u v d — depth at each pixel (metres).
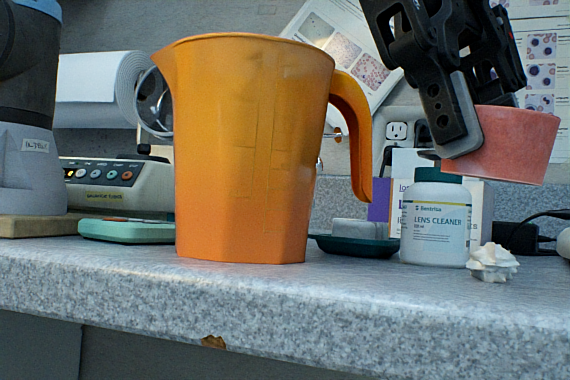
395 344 0.247
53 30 0.512
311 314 0.263
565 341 0.221
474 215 0.549
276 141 0.345
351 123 0.426
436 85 0.255
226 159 0.340
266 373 0.951
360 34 0.902
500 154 0.250
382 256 0.477
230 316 0.280
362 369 0.252
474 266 0.335
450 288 0.290
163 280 0.297
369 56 0.893
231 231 0.342
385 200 0.591
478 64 0.335
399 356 0.246
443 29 0.257
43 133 0.504
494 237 0.732
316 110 0.366
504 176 0.250
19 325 0.951
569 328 0.223
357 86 0.404
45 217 0.445
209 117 0.344
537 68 0.812
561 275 0.417
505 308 0.238
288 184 0.350
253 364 0.961
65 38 1.176
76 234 0.484
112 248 0.385
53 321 1.024
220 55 0.339
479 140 0.246
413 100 0.882
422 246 0.414
